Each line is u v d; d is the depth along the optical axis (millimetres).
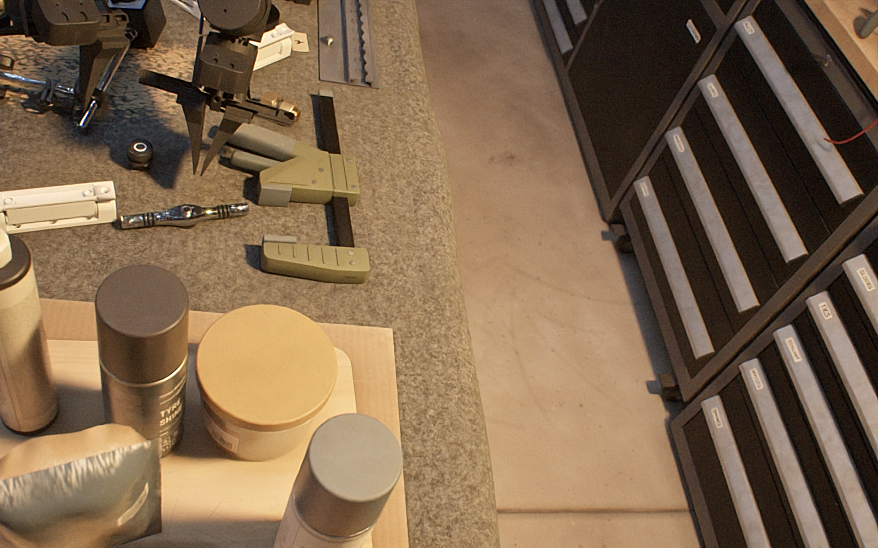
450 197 1024
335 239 901
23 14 617
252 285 826
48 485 441
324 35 1151
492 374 1837
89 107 900
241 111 827
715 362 1701
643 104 2127
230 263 837
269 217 894
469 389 825
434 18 2786
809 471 1388
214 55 742
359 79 1104
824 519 1336
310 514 511
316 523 513
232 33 771
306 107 1037
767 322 1560
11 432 636
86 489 447
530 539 1589
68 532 466
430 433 771
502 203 2238
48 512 438
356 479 486
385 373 797
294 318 685
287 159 942
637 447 1816
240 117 812
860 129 1353
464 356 852
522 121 2526
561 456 1742
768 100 1613
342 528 510
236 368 637
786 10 1575
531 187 2321
